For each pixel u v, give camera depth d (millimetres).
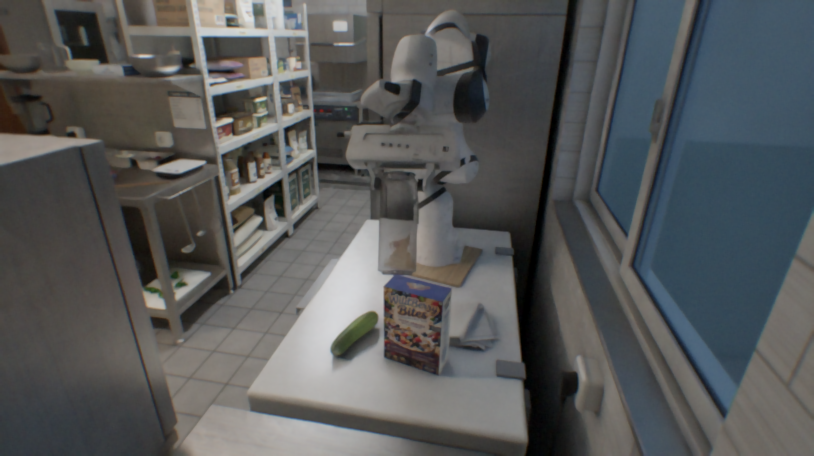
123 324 675
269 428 838
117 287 657
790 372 358
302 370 983
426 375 974
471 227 1815
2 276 495
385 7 1546
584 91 1438
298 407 905
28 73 2292
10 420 518
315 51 4710
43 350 551
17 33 3753
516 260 1835
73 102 2539
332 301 1240
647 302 869
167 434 804
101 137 2597
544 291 1595
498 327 1138
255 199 3720
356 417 884
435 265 1408
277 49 5472
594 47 1383
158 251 2125
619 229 1187
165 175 2288
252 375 2142
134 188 2118
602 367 848
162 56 2300
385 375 972
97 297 624
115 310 657
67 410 592
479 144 1673
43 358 552
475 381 959
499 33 1509
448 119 863
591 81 1423
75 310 591
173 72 2213
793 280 364
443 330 939
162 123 2480
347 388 935
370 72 1646
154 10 2301
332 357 1024
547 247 1614
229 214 2699
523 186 1704
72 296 584
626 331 887
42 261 539
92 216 604
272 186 3556
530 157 1655
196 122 2433
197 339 2389
